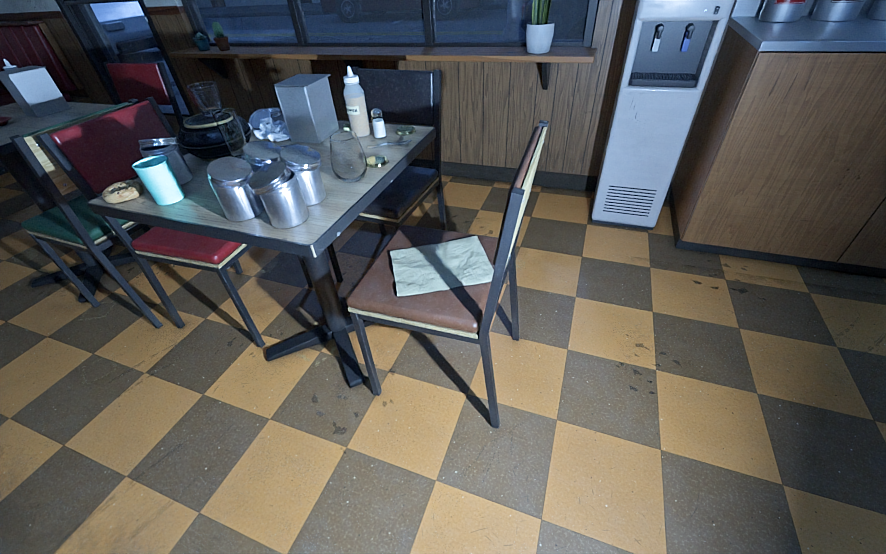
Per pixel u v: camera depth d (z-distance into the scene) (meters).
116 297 1.870
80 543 1.059
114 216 0.972
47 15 3.055
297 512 1.087
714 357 1.402
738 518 1.013
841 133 1.354
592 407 1.279
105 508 1.126
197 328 1.674
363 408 1.327
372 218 1.506
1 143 1.406
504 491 1.097
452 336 1.027
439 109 1.569
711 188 1.610
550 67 2.054
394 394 1.362
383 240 2.112
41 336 1.693
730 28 1.670
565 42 1.995
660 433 1.199
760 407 1.244
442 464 1.165
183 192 0.977
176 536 1.059
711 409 1.249
